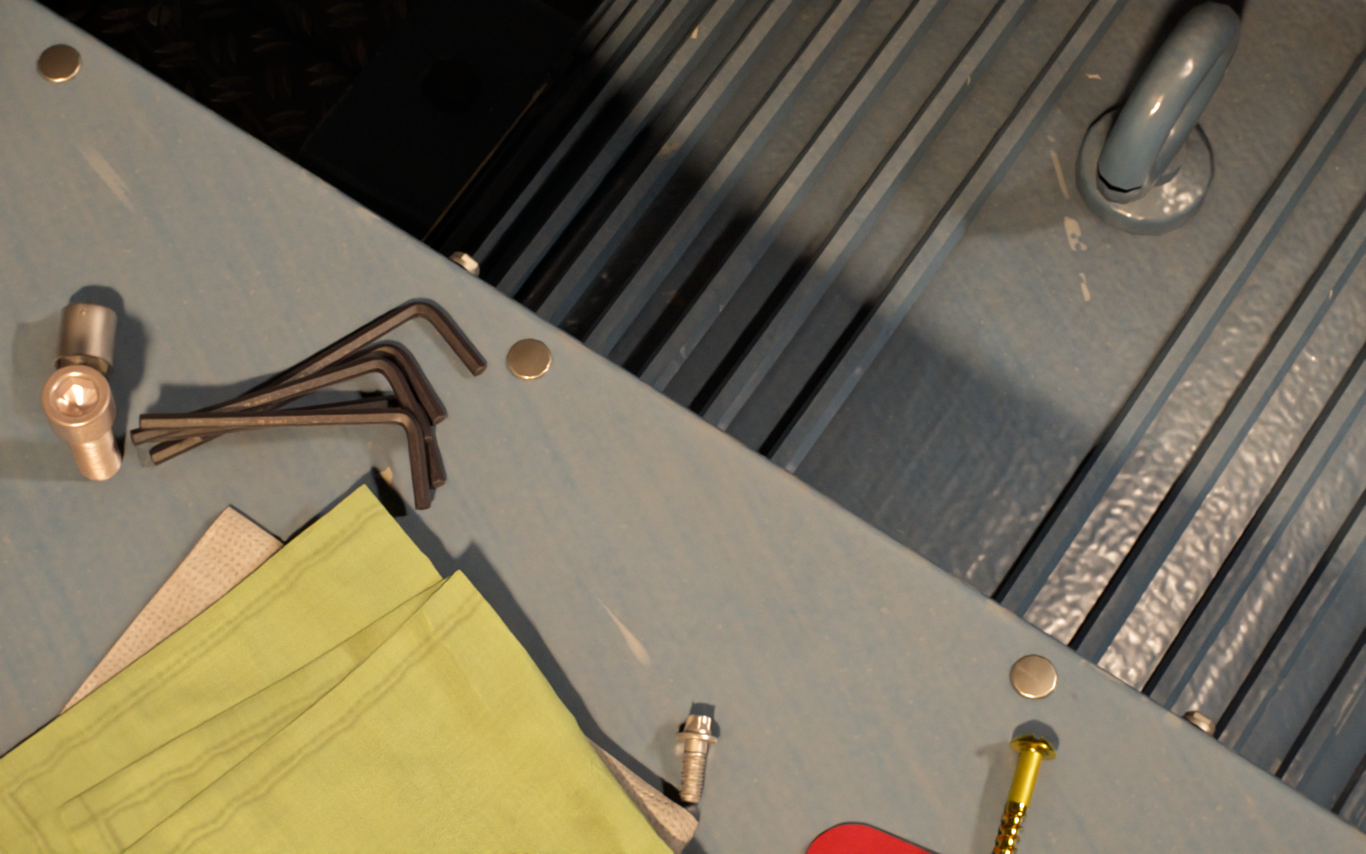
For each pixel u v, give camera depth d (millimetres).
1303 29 1145
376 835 805
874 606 842
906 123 1139
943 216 1106
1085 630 1057
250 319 869
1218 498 1086
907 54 1154
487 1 1596
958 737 829
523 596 840
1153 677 1064
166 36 1881
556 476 854
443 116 1567
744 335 1105
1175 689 1059
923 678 835
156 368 862
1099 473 1069
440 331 865
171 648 827
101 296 870
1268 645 1084
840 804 820
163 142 889
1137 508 1077
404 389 852
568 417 860
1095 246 1107
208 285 872
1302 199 1123
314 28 1887
